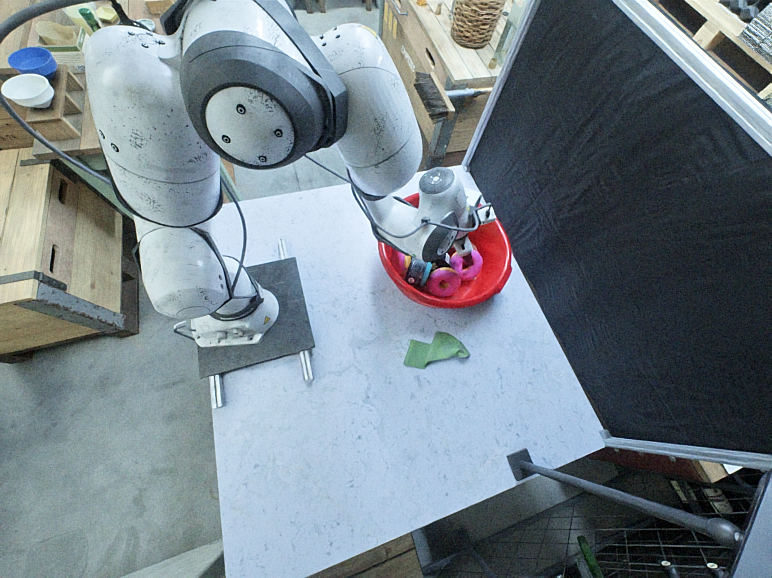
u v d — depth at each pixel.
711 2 1.635
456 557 1.260
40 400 1.409
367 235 0.945
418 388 0.775
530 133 0.781
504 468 0.722
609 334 0.705
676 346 0.566
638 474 1.436
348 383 0.762
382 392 0.762
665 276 0.556
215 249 0.462
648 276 0.584
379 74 0.279
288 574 0.604
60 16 1.304
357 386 0.761
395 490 0.681
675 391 0.595
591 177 0.647
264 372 0.751
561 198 0.739
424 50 1.521
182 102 0.263
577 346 0.811
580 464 1.546
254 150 0.244
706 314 0.508
